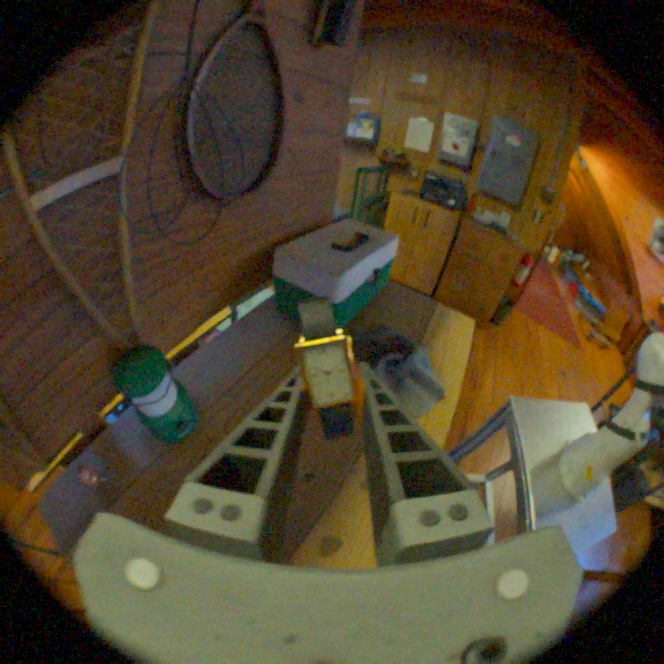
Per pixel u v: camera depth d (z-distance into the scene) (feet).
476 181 5.441
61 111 0.296
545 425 1.546
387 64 4.387
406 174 6.401
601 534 0.678
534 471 1.255
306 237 2.126
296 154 1.790
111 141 0.628
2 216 0.286
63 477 0.808
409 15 2.534
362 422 0.356
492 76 3.258
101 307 1.002
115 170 0.673
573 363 5.937
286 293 2.064
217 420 1.459
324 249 1.983
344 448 1.443
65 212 0.606
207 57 0.655
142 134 0.762
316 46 1.140
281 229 2.145
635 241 4.502
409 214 5.947
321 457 1.385
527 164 4.110
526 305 8.036
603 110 2.295
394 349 1.966
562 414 1.623
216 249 1.624
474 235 5.231
